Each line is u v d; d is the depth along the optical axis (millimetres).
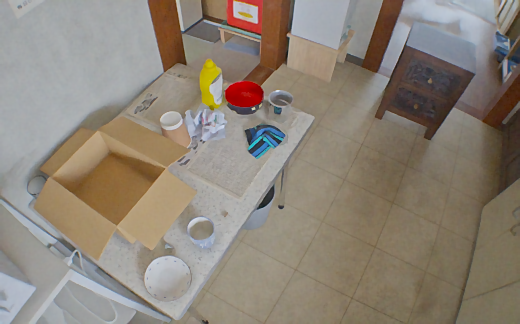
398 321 1342
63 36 720
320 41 1946
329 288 1431
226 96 1045
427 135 1910
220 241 823
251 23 2197
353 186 1735
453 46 1548
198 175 930
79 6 713
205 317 1347
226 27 2284
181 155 840
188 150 862
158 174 867
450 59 1473
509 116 1898
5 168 737
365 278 1457
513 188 1320
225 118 1051
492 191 1738
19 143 749
